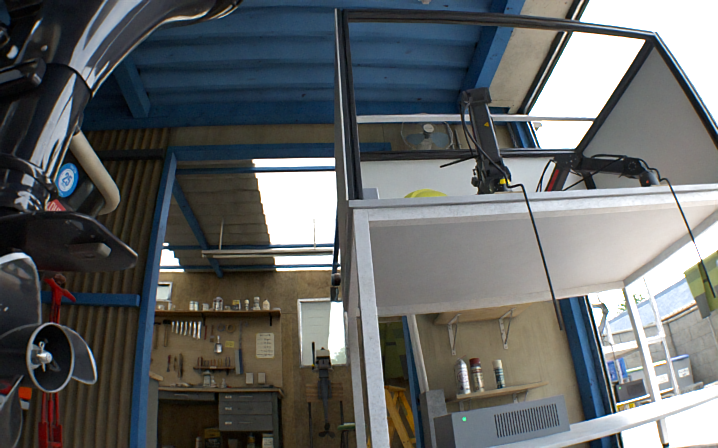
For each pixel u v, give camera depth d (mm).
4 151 486
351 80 1374
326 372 4416
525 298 1967
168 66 2499
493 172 1282
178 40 2443
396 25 2466
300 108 2862
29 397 1015
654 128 1823
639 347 1868
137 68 2475
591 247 1559
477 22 1635
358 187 1162
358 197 1145
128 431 1813
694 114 1554
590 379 2049
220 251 3935
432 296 1851
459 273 1633
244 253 3970
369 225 1144
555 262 1652
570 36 2333
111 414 1835
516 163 2448
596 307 3913
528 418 1280
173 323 4828
